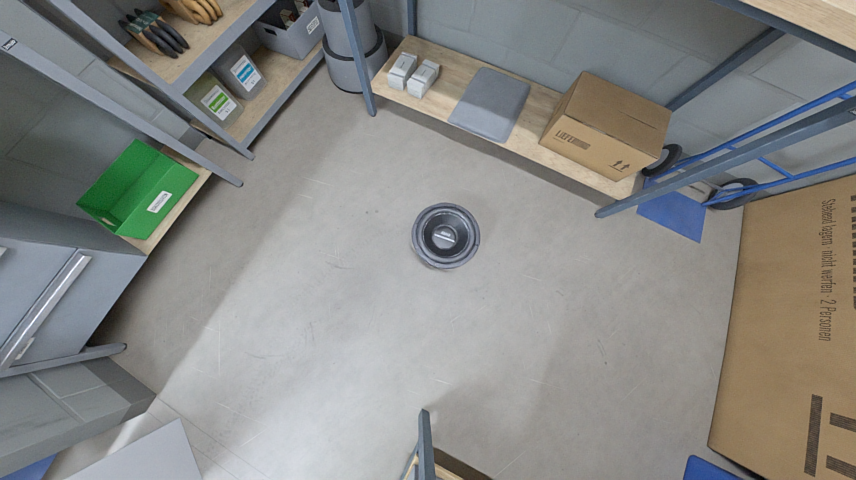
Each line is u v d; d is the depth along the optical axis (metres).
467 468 0.896
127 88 0.899
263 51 1.285
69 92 0.764
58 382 0.771
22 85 0.667
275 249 1.114
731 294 1.077
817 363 0.741
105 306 0.845
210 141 1.267
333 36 1.089
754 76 0.789
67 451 0.880
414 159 1.244
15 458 0.565
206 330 1.016
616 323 1.041
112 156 0.950
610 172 1.003
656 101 1.028
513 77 1.183
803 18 0.339
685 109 0.996
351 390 0.965
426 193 1.194
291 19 1.231
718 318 1.048
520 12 0.979
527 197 1.195
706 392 0.967
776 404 0.788
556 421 0.940
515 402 0.958
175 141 0.829
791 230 0.966
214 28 0.847
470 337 1.023
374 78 1.171
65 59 0.722
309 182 1.205
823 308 0.784
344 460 0.899
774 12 0.350
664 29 0.807
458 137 1.282
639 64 0.939
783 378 0.801
